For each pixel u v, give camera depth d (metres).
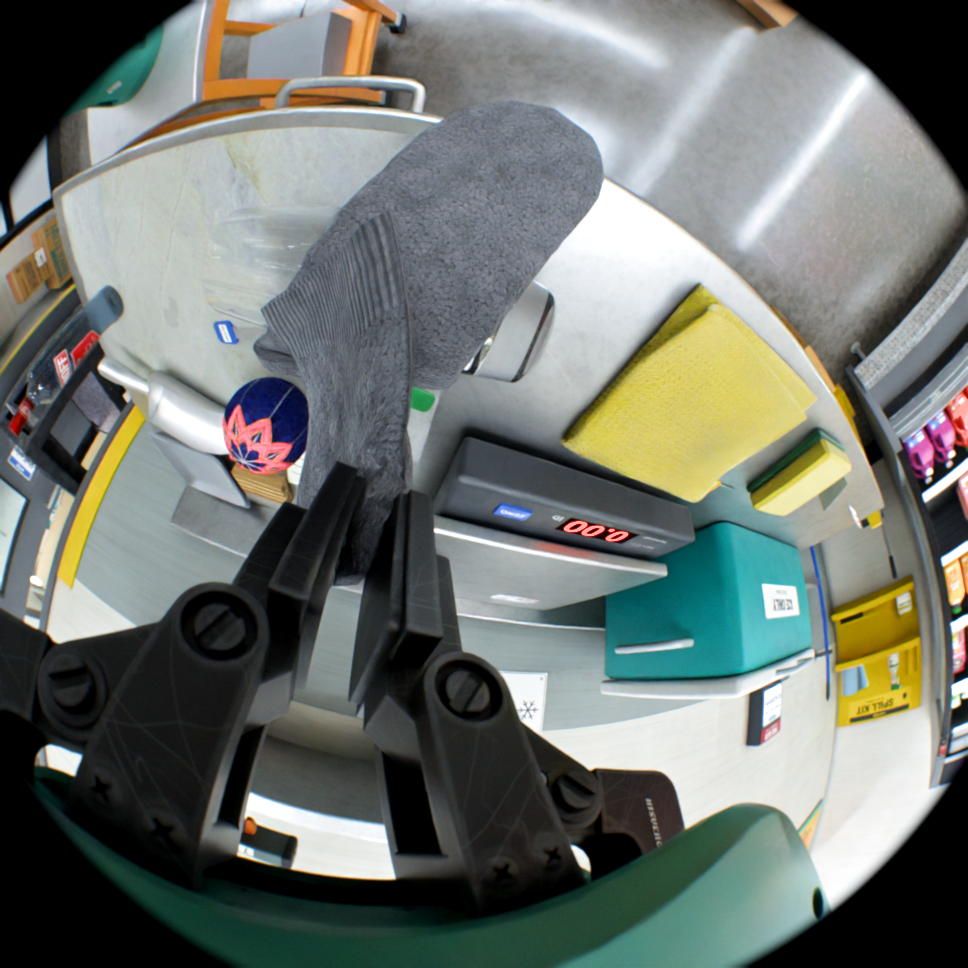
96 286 0.097
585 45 0.238
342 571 0.062
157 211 0.076
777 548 0.370
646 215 0.103
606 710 0.536
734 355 0.144
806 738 0.614
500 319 0.107
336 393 0.089
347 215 0.077
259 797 0.155
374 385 0.066
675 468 0.240
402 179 0.078
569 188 0.091
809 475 0.193
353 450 0.079
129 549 0.347
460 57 0.310
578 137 0.078
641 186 0.591
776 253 0.596
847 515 0.296
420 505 0.064
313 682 0.407
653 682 0.347
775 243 0.569
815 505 0.285
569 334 0.170
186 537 0.422
